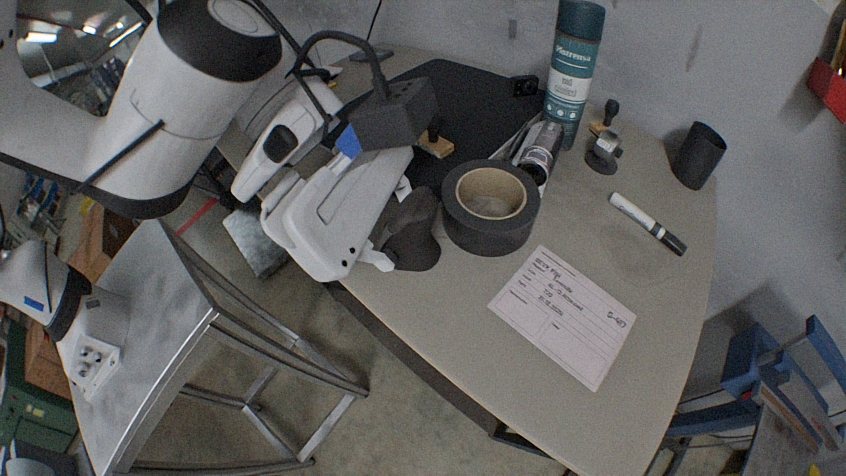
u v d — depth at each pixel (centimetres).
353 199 26.1
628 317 27.0
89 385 24.9
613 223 34.3
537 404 23.9
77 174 10.4
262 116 20.3
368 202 27.5
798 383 16.6
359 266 34.4
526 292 30.4
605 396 23.0
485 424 88.9
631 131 45.6
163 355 29.8
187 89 11.2
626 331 26.2
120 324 31.0
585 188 38.0
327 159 46.5
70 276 22.6
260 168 18.3
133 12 391.1
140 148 12.2
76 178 10.5
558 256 32.5
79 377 23.0
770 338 30.8
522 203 31.2
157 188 15.3
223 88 12.8
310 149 23.6
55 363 68.3
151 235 43.8
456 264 33.3
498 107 50.3
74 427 76.6
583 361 25.4
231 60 12.1
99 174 11.3
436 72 61.1
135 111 10.6
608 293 29.1
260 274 139.3
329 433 93.7
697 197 35.3
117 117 10.6
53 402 63.3
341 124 51.6
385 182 29.9
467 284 31.8
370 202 27.7
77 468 20.9
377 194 28.6
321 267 22.8
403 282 32.7
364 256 27.3
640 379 23.1
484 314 29.7
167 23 8.7
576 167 40.6
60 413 66.6
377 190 28.8
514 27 51.1
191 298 34.8
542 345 27.0
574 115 37.1
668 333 25.1
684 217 33.5
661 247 31.3
